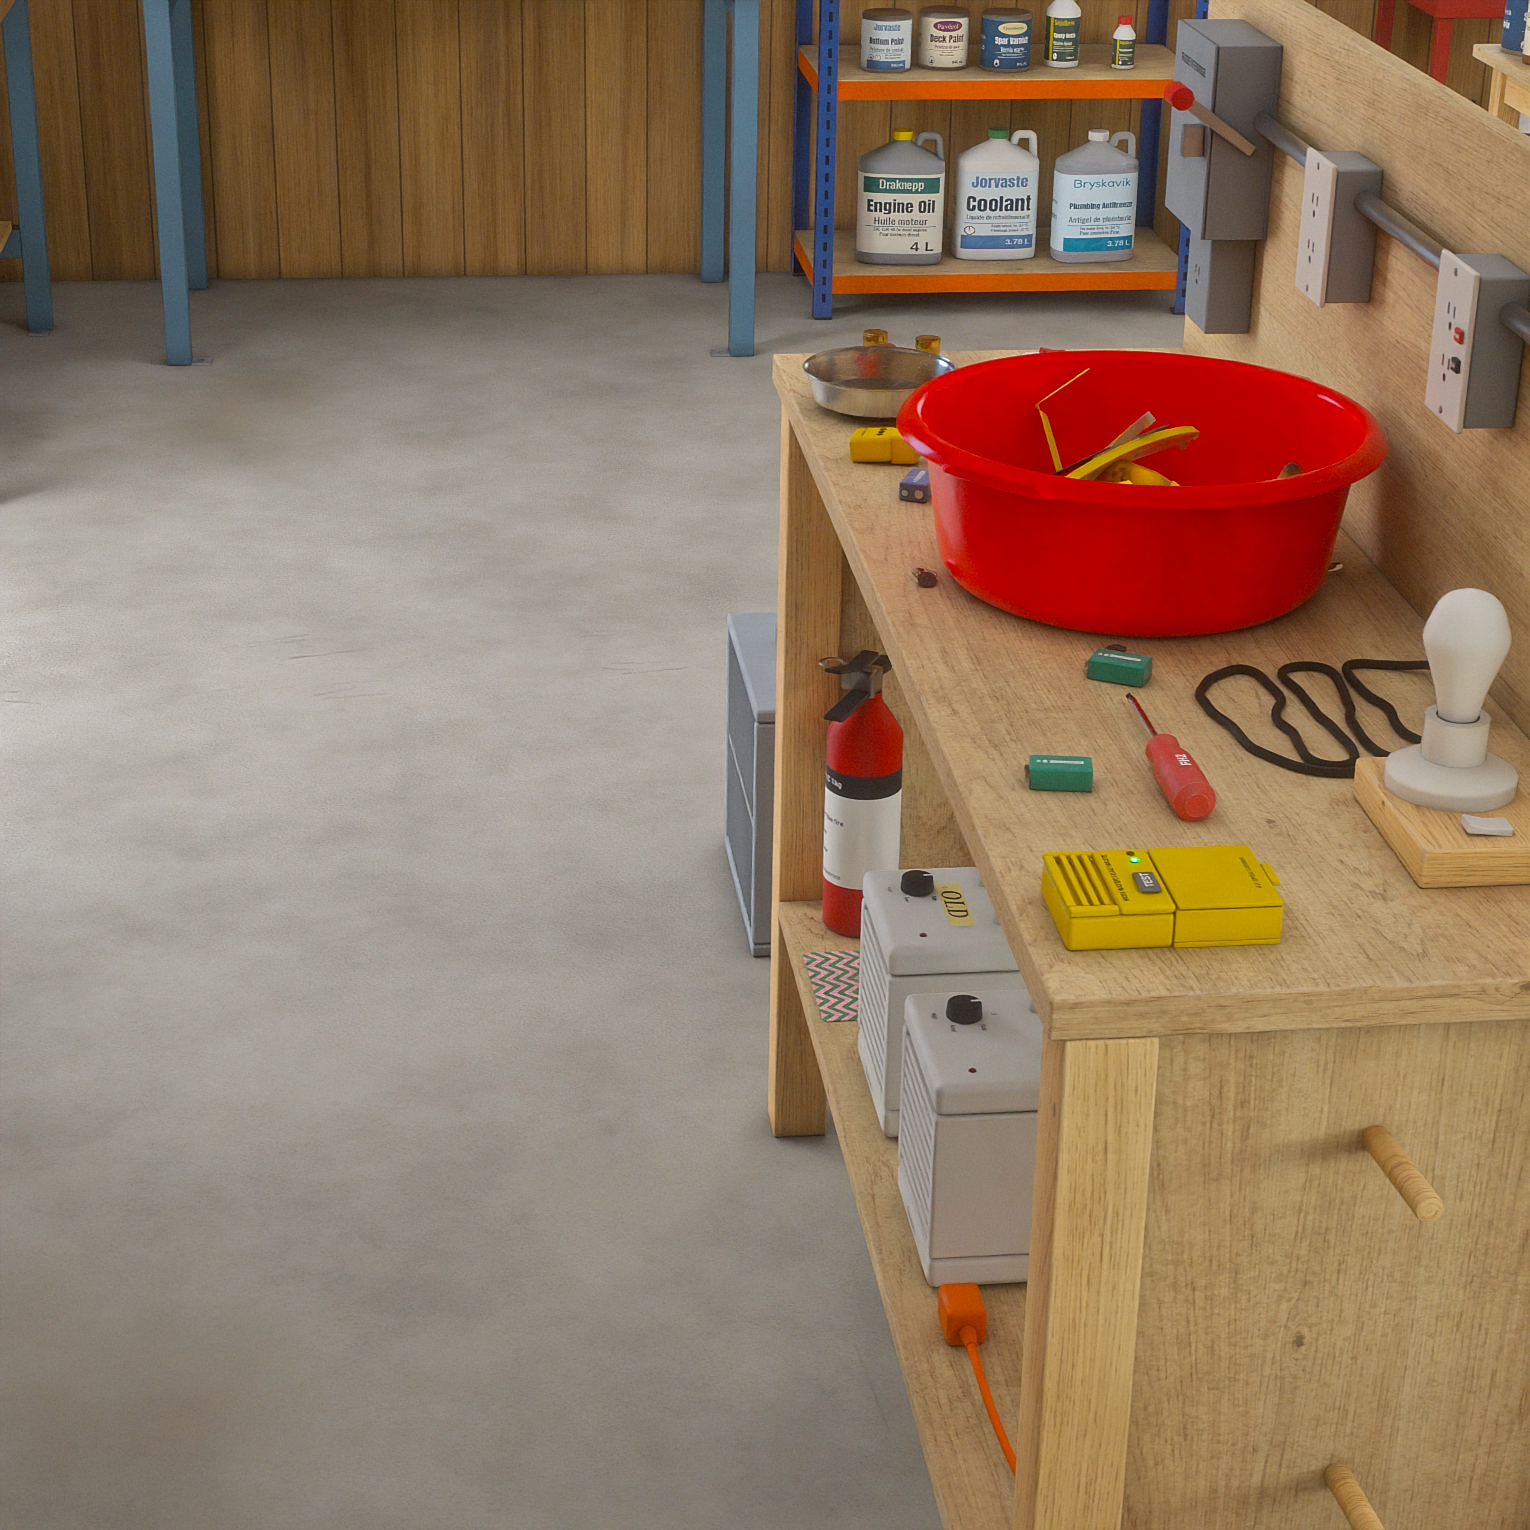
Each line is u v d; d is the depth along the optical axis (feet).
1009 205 21.687
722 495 17.843
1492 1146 6.216
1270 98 8.984
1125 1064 5.950
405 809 13.656
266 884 12.920
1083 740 7.054
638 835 13.445
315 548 16.858
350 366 20.196
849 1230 10.488
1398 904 6.281
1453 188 7.516
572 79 21.956
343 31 21.618
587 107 22.052
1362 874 6.411
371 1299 10.045
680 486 17.984
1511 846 6.333
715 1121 11.156
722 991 12.098
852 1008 9.919
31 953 12.292
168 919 12.597
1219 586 7.555
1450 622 6.397
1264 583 7.614
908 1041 8.598
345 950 12.367
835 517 8.663
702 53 21.827
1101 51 22.011
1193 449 8.465
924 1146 8.371
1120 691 7.338
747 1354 9.793
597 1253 10.325
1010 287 21.572
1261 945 6.096
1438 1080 6.134
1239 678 7.431
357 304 21.654
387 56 21.727
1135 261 21.900
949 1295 8.194
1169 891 6.107
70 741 14.299
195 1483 9.123
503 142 22.081
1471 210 7.394
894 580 8.033
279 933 12.498
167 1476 9.152
